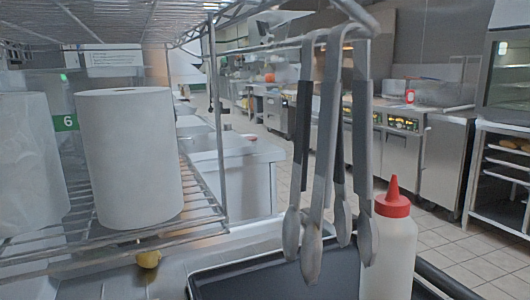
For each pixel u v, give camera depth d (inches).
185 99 173.06
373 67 158.95
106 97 11.73
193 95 587.48
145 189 13.01
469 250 91.11
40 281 25.50
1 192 12.50
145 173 12.87
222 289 20.52
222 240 32.55
